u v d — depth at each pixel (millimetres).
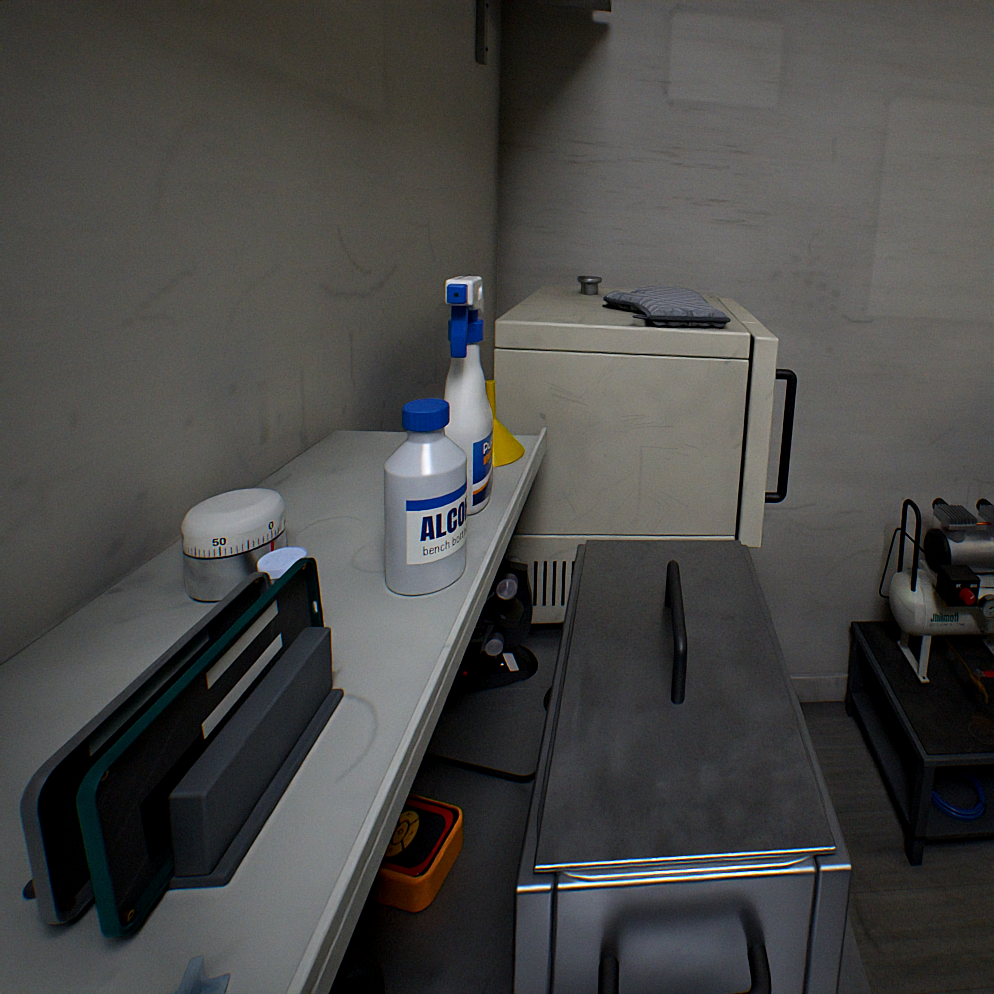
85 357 394
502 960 486
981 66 1612
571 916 323
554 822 346
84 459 397
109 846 220
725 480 854
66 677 341
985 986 1174
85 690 334
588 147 1525
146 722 232
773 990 347
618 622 520
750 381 844
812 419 1715
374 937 495
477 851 567
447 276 1142
